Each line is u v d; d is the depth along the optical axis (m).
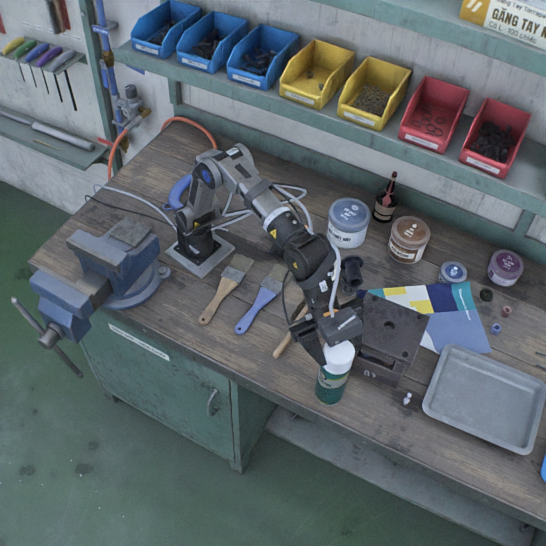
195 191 1.255
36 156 2.509
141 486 1.946
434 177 1.504
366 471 1.880
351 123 1.255
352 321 1.005
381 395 1.263
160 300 1.403
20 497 1.893
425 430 1.213
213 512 1.901
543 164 1.201
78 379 2.193
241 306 1.399
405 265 1.492
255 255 1.498
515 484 1.136
